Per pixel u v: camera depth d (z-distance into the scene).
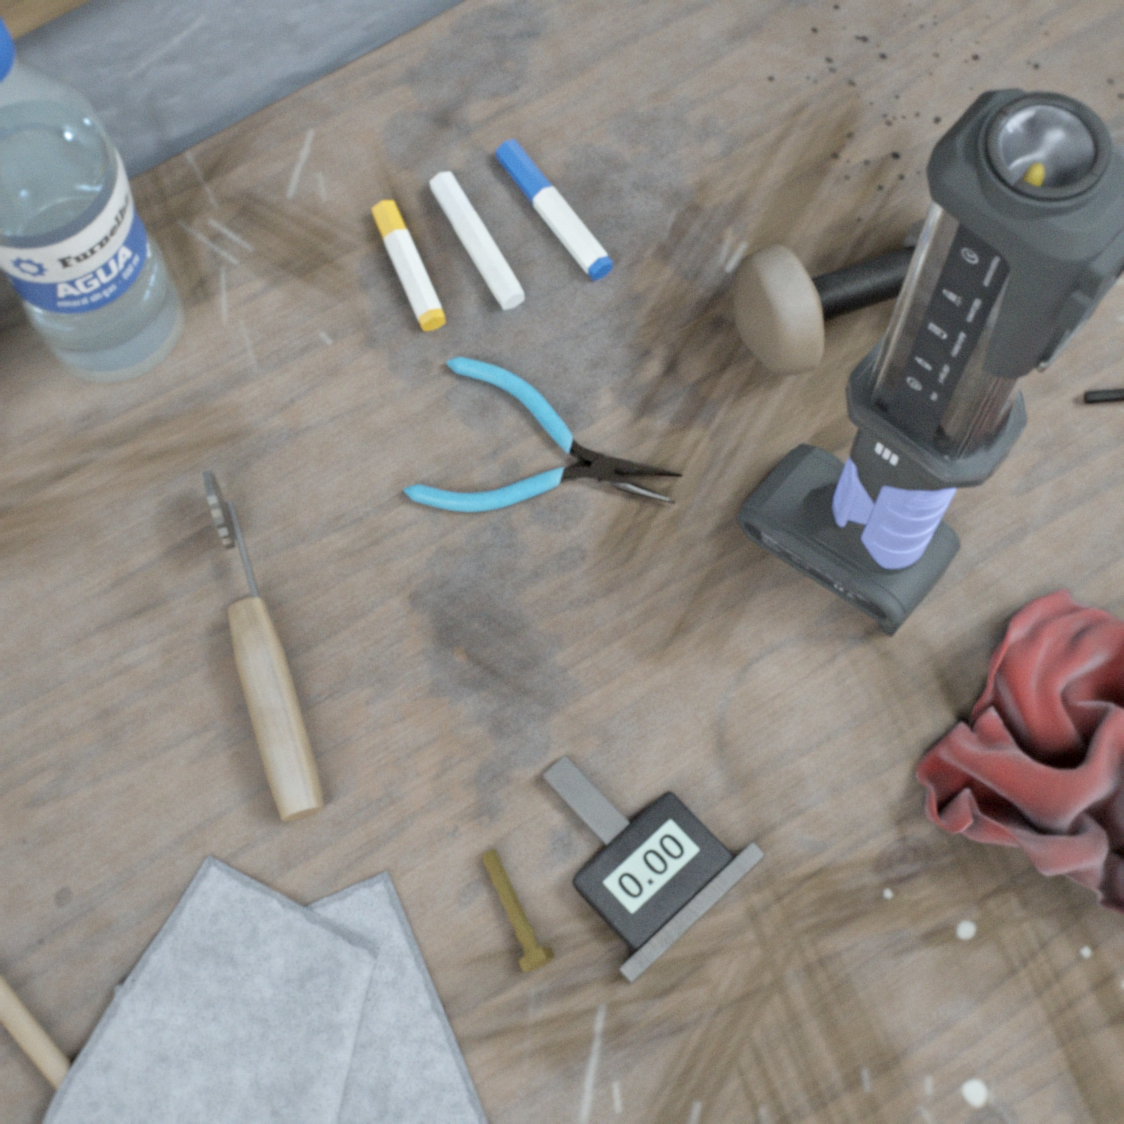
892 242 0.868
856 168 0.882
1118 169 0.487
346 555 0.814
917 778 0.772
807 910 0.758
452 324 0.854
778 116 0.892
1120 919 0.756
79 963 0.752
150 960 0.746
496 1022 0.743
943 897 0.760
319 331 0.853
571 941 0.754
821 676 0.793
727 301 0.857
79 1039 0.742
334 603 0.806
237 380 0.844
